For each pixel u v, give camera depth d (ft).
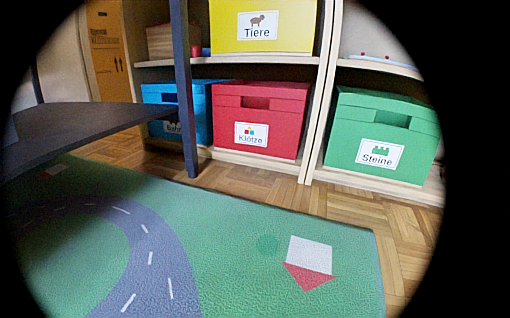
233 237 1.372
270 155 2.081
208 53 2.181
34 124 1.517
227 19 1.628
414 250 1.203
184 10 1.388
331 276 1.077
